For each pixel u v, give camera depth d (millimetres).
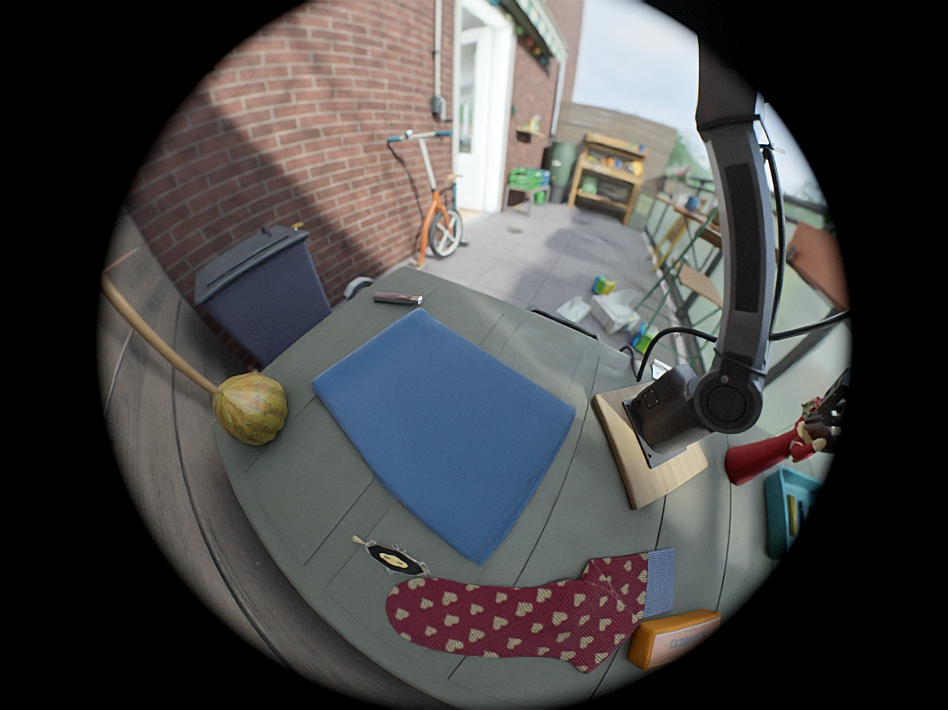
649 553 124
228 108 242
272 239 475
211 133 250
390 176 1083
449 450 211
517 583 125
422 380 267
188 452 144
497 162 2046
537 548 147
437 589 118
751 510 114
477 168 2168
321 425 218
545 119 2369
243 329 455
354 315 350
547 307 1240
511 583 126
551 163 2810
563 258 1721
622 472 188
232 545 105
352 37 363
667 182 1606
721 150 63
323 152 681
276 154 513
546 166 2933
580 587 110
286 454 186
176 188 245
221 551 85
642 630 64
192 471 130
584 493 181
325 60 378
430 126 1079
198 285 346
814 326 55
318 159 682
